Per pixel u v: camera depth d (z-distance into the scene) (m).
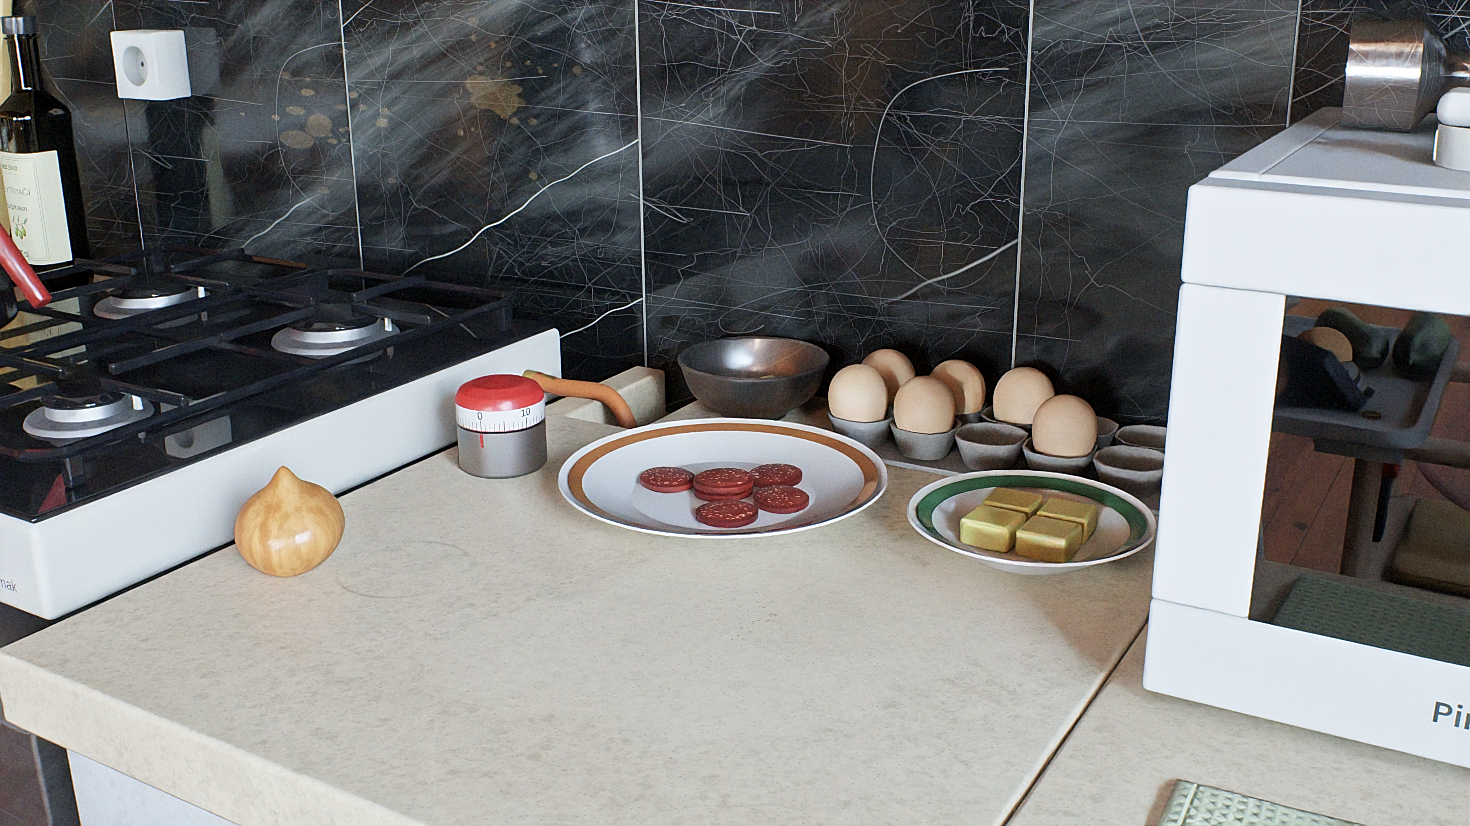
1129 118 0.979
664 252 1.208
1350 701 0.631
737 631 0.774
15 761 0.818
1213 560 0.646
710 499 0.931
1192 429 0.634
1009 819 0.616
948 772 0.642
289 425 0.973
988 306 1.072
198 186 1.486
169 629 0.778
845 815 0.611
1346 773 0.636
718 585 0.829
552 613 0.796
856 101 1.080
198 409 0.929
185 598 0.815
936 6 1.028
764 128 1.127
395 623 0.785
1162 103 0.965
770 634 0.771
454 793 0.628
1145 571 0.842
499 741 0.669
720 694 0.710
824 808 0.616
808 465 0.987
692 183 1.175
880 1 1.048
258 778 0.657
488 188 1.287
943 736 0.671
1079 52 0.984
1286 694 0.645
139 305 1.250
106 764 0.724
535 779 0.639
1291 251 0.591
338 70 1.340
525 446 0.990
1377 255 0.574
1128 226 1.000
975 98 1.032
